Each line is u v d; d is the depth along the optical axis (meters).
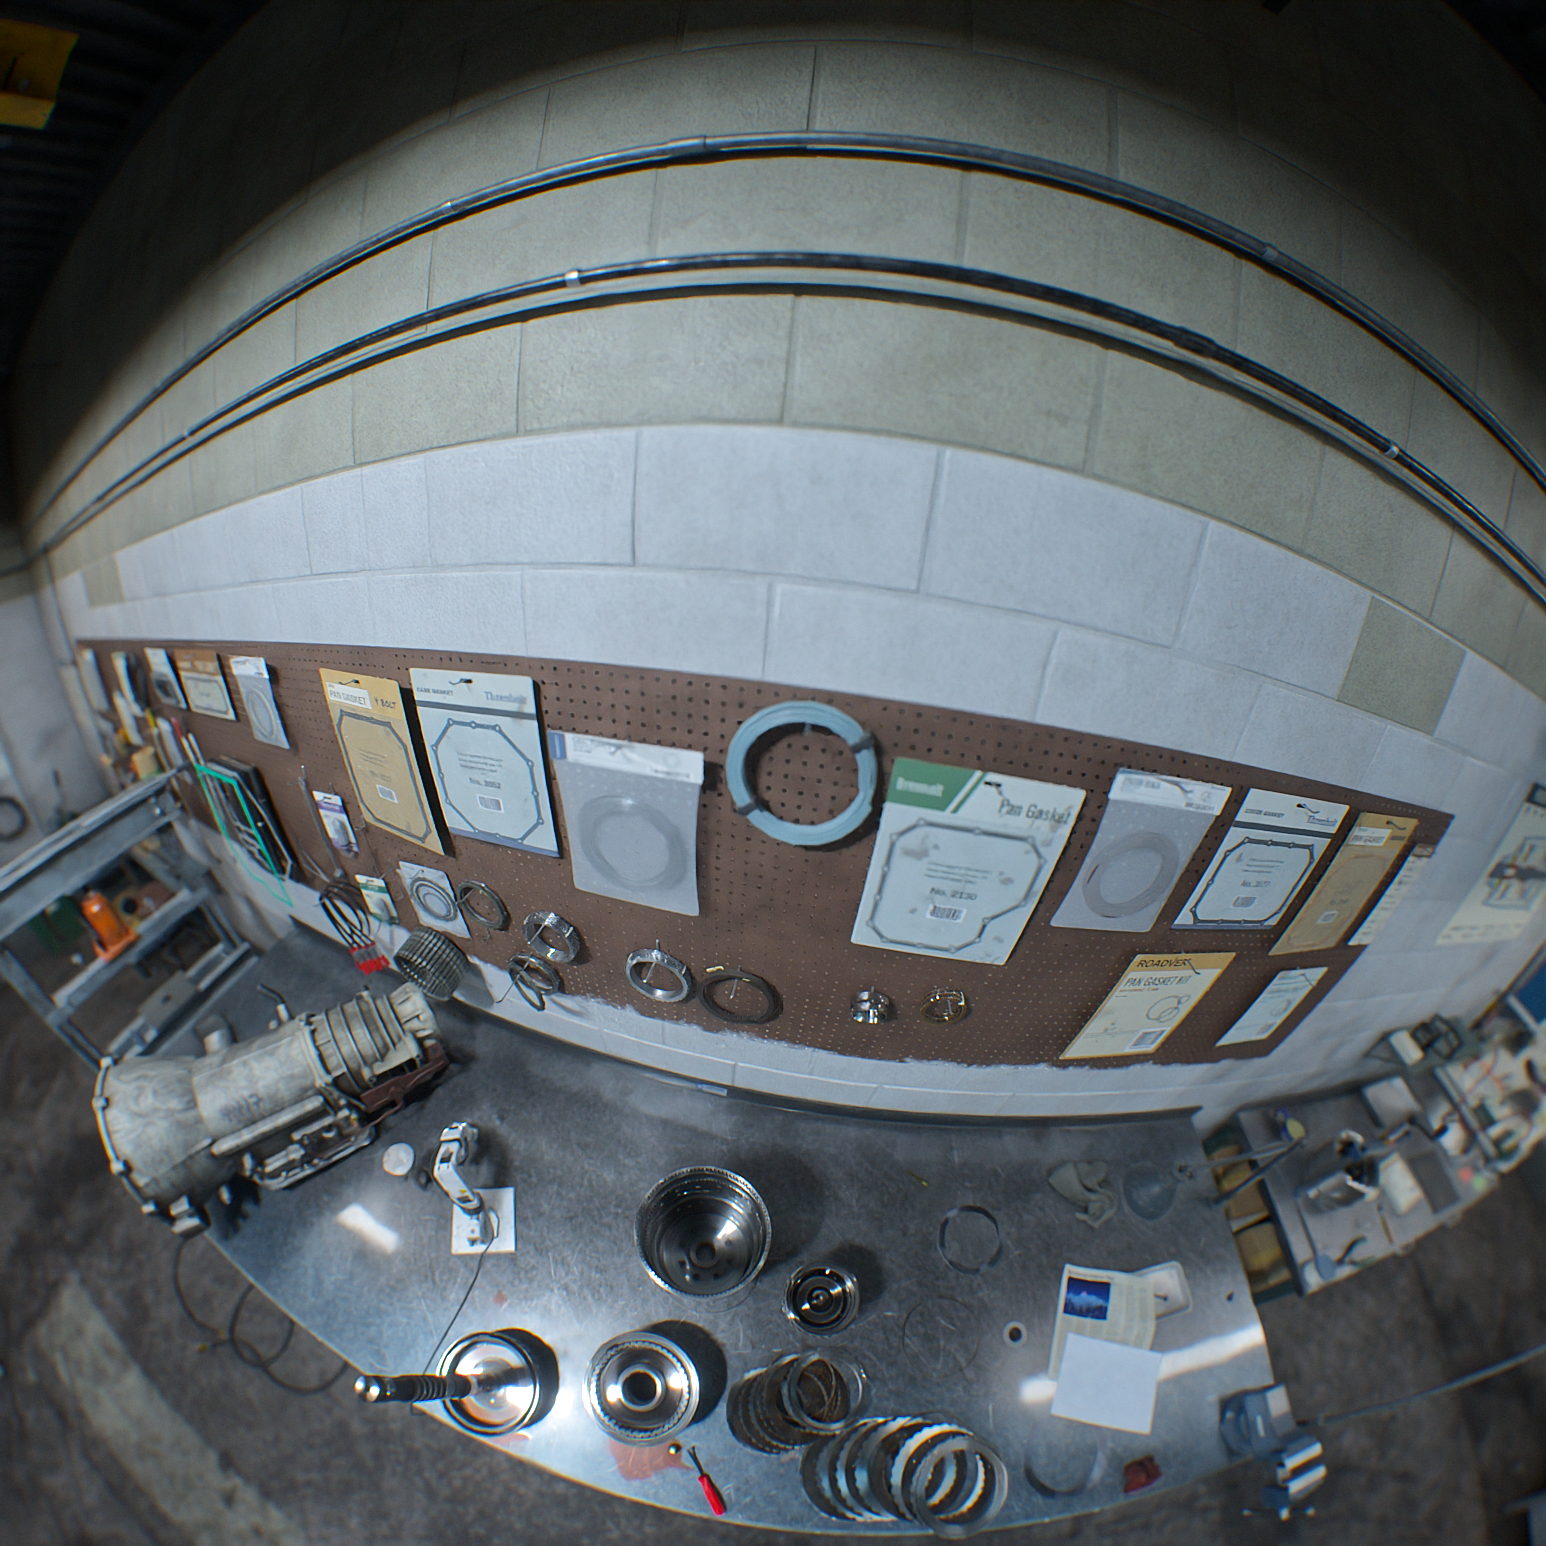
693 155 0.374
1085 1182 0.982
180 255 0.382
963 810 0.684
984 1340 0.655
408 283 0.475
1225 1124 1.138
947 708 0.642
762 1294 0.790
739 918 0.884
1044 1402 0.489
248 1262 0.500
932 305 0.438
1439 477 0.299
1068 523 0.527
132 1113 0.431
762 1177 1.072
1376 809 0.539
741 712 0.698
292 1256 0.572
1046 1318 0.673
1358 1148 0.599
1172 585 0.526
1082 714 0.635
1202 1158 0.959
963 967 0.855
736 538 0.618
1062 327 0.415
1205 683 0.571
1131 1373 0.488
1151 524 0.499
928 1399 0.547
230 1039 0.776
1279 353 0.336
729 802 0.770
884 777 0.705
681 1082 1.289
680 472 0.588
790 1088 1.222
